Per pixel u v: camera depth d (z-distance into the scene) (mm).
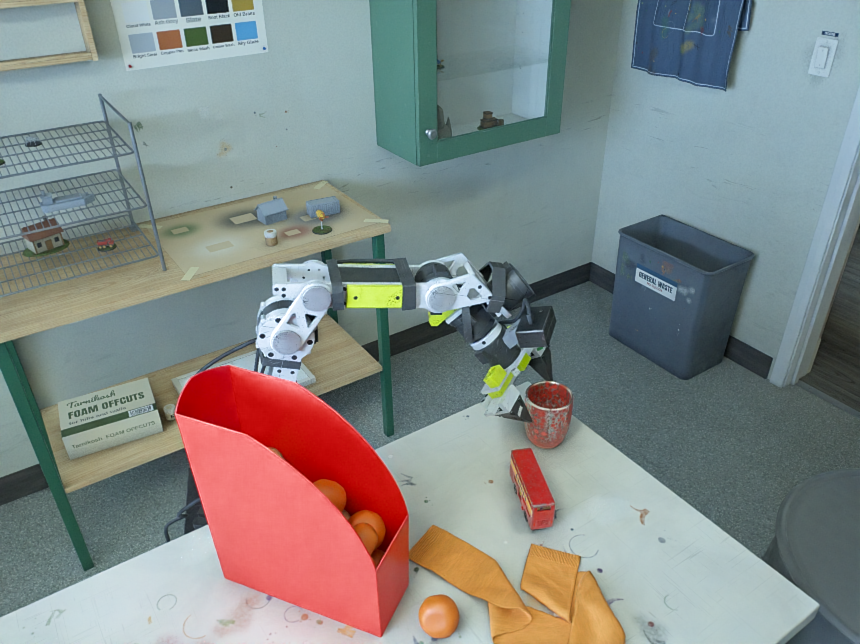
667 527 1056
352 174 2516
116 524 2235
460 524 1065
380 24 2251
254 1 2070
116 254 1980
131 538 2187
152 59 1986
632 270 2868
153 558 1018
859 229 4014
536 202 3101
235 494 862
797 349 2699
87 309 1729
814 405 2695
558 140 3011
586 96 2989
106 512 2278
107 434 2046
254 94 2193
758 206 2643
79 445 2021
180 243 2034
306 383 2309
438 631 886
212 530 930
